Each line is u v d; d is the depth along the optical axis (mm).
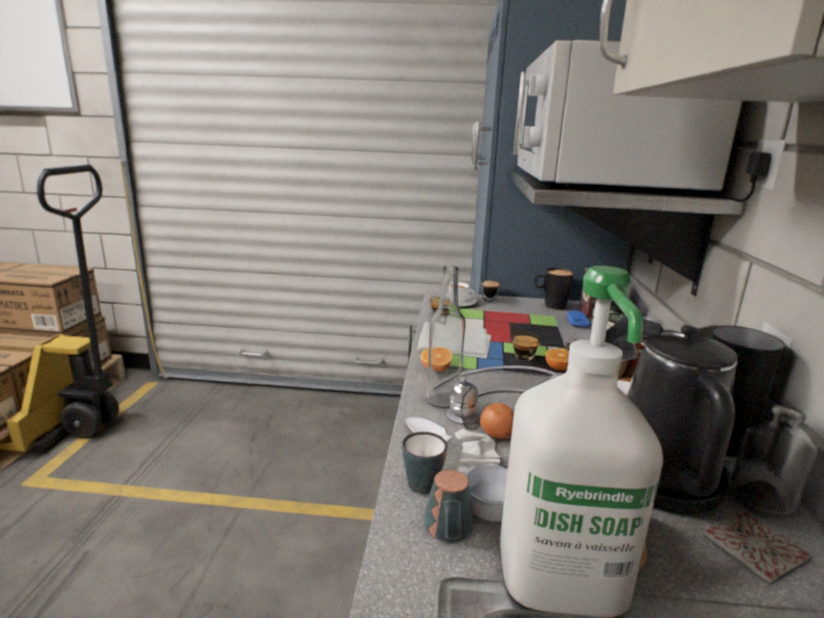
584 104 974
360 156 2482
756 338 851
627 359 1019
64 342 2272
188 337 2853
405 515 697
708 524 700
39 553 1728
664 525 696
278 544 1811
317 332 2784
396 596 576
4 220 2801
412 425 899
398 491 743
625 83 790
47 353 2258
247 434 2440
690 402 689
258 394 2801
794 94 692
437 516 652
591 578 534
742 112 1004
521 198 1542
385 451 2355
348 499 2044
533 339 1190
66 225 2779
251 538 1832
